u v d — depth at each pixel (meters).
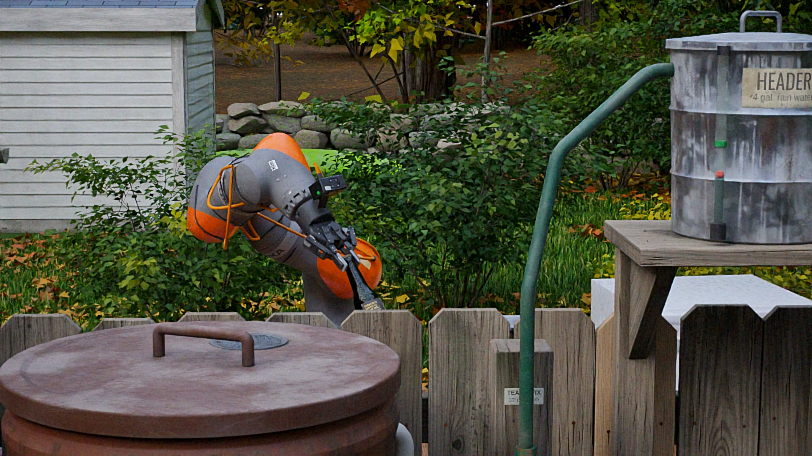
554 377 2.507
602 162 8.275
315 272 3.720
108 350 2.189
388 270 9.193
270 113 17.120
